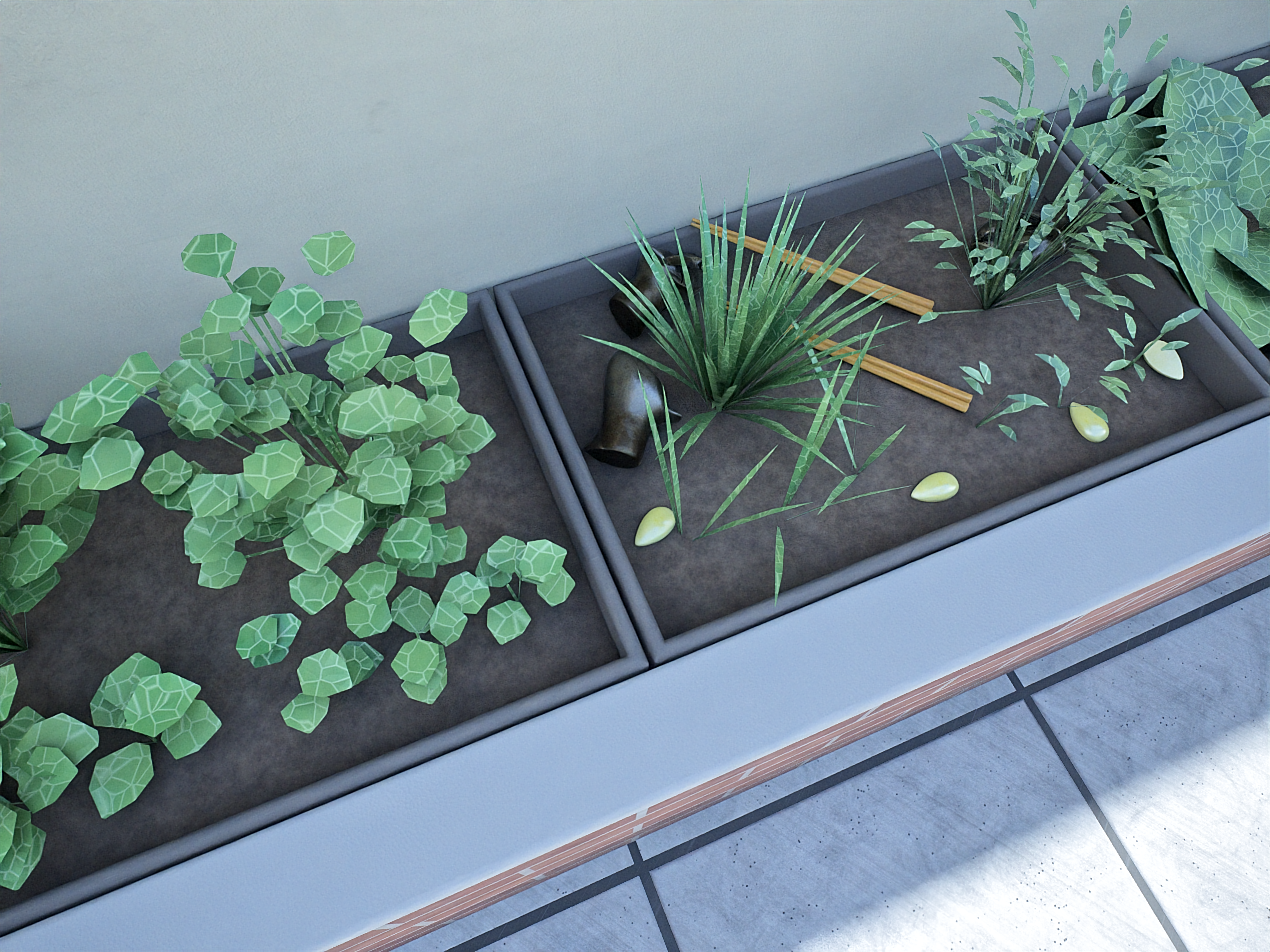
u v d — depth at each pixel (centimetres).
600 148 64.0
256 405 51.1
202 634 61.5
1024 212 75.1
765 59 63.0
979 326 74.8
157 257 56.9
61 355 60.6
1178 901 92.8
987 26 69.2
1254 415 66.9
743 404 70.9
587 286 74.7
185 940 49.5
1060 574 60.4
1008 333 74.5
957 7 66.2
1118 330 74.8
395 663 54.4
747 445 69.1
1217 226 74.0
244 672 60.3
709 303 65.1
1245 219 75.1
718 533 65.6
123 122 48.4
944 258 78.2
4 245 51.9
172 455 54.2
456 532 57.7
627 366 66.5
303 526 46.9
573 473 63.8
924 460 68.7
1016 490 67.6
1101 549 61.3
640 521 66.0
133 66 46.1
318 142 54.4
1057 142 80.4
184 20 45.2
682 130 65.8
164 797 56.5
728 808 96.4
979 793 97.5
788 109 68.3
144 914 50.0
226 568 57.3
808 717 55.7
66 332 59.1
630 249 73.2
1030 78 63.0
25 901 50.4
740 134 68.6
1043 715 101.7
